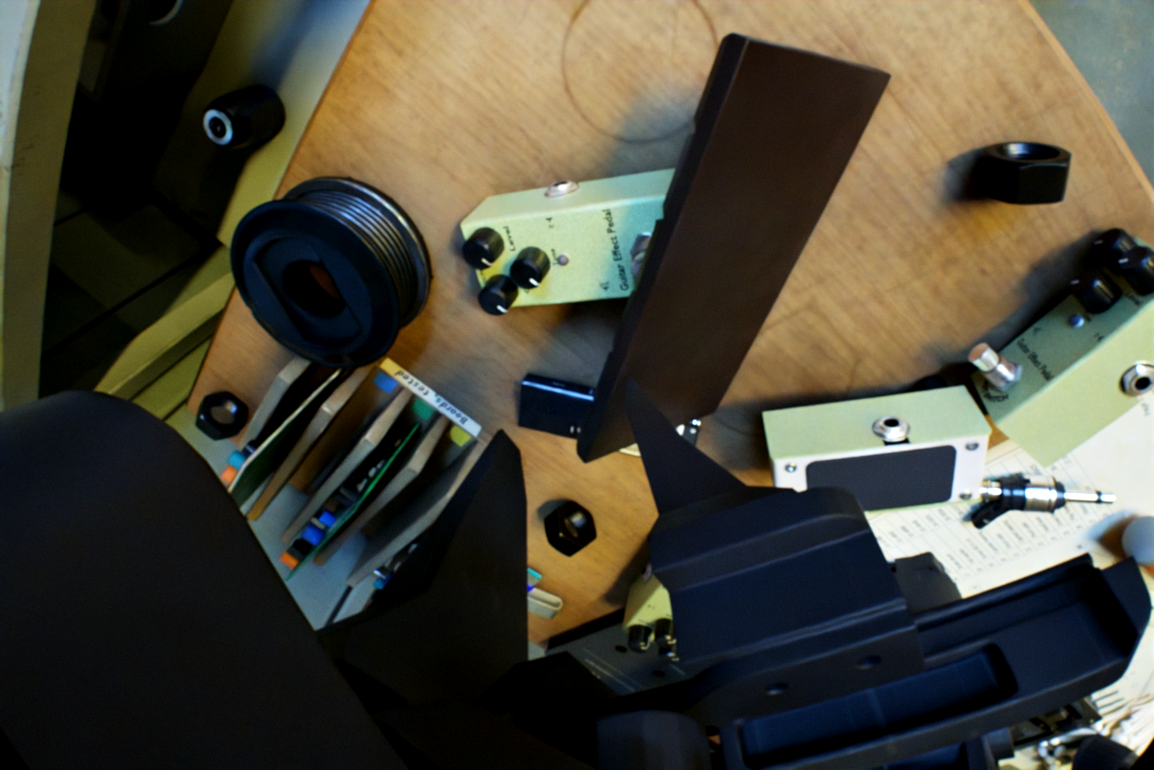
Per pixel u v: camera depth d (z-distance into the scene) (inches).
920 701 2.98
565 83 9.29
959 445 9.22
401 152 10.59
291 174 11.35
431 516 13.01
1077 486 11.30
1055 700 2.67
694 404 11.17
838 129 8.04
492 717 2.75
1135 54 30.71
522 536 6.08
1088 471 11.04
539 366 12.69
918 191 8.98
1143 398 9.87
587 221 9.05
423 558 5.04
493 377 13.17
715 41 8.47
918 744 2.85
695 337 9.46
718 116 6.48
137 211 20.31
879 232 9.49
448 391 13.72
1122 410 8.25
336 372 12.67
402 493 15.78
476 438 13.91
